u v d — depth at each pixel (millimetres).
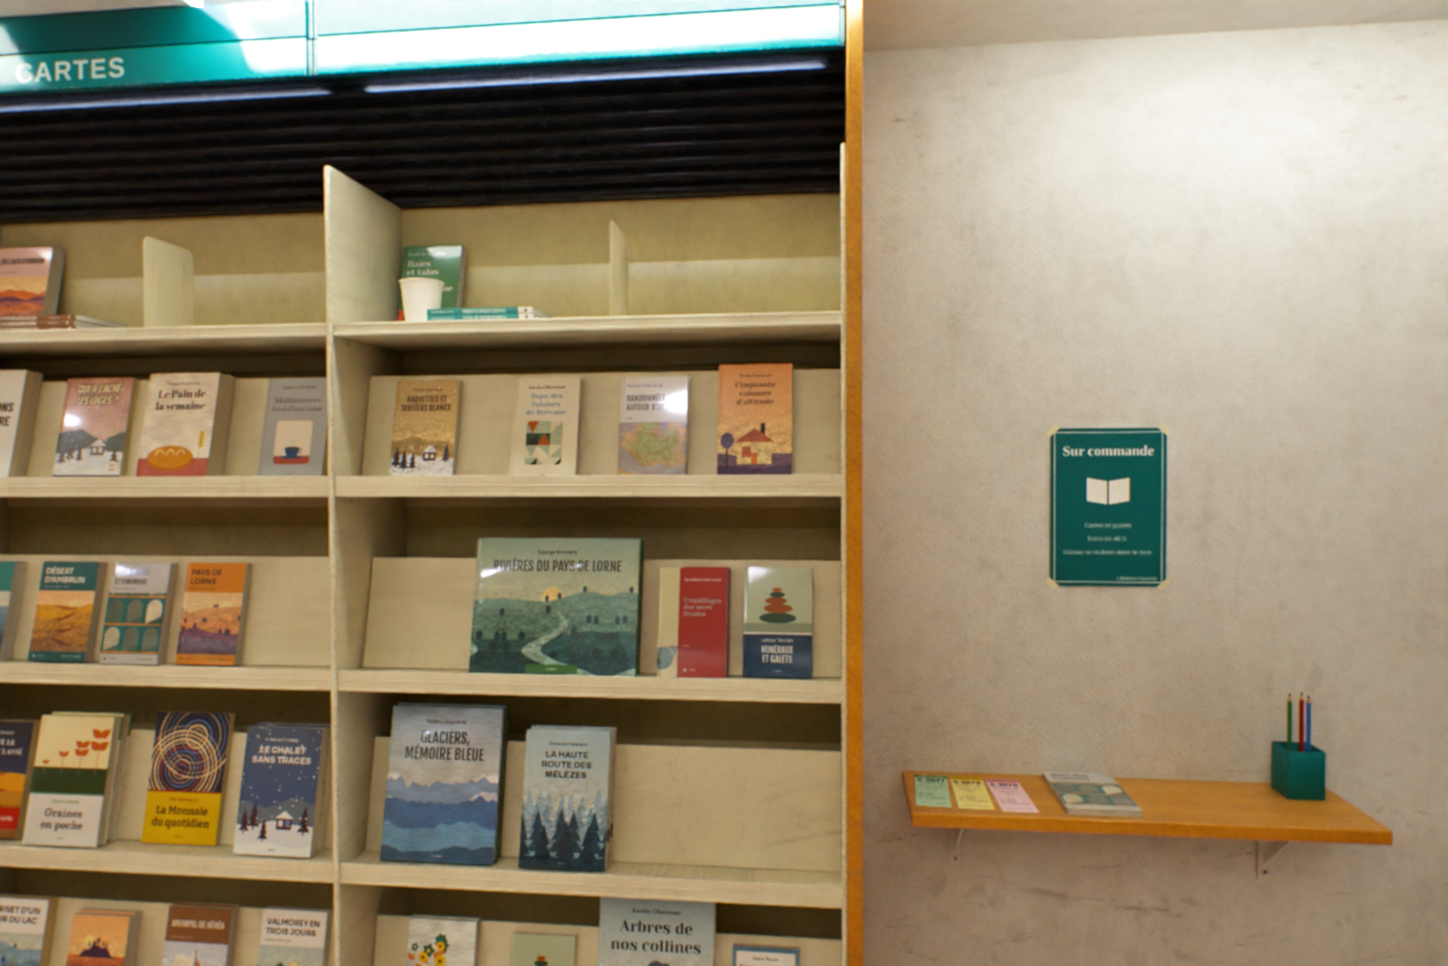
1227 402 1701
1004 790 1661
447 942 1704
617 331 1580
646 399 1634
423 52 1525
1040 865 1757
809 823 1625
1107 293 1721
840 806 1624
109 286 1933
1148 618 1725
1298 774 1611
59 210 1911
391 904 1809
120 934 1761
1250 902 1715
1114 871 1742
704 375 1654
